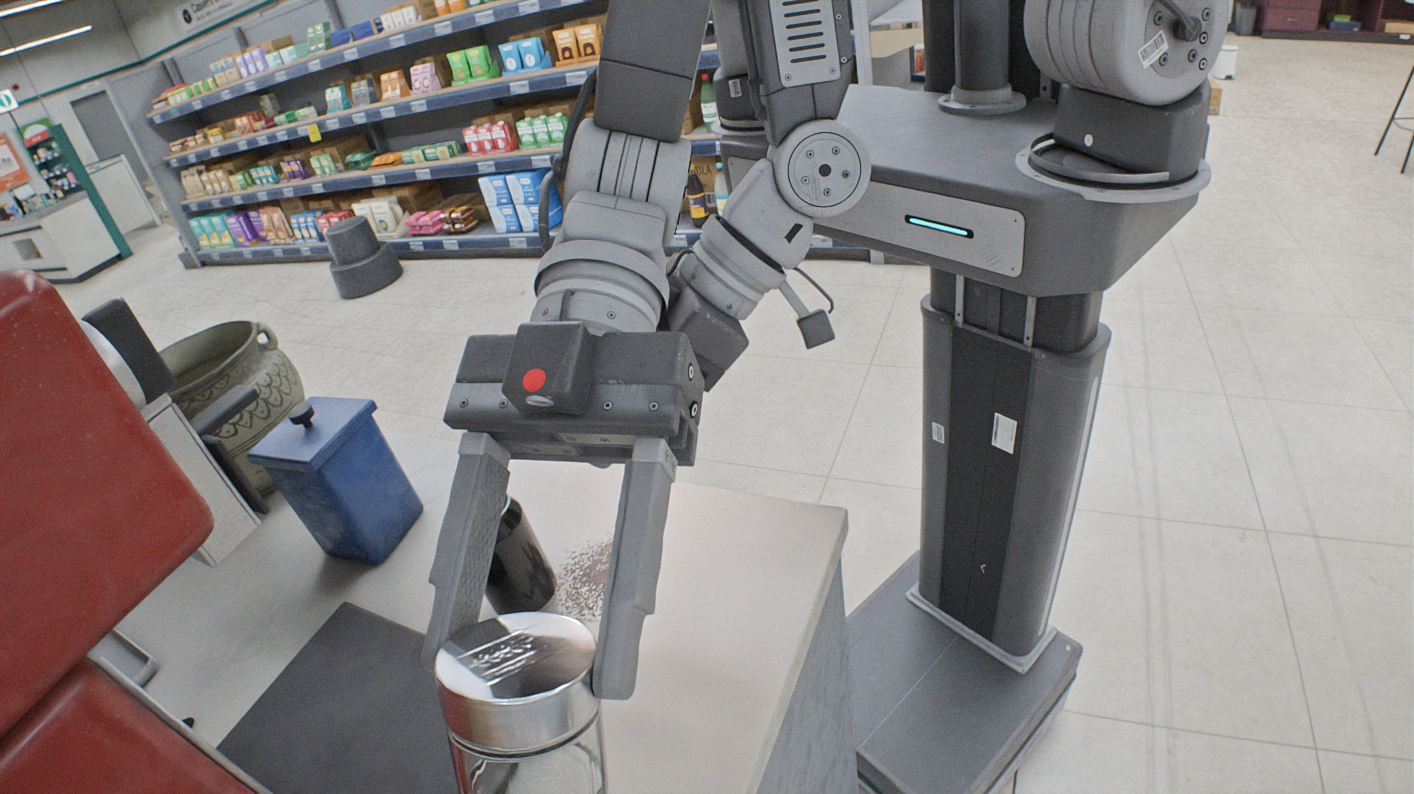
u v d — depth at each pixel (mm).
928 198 507
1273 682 1205
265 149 5066
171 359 765
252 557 709
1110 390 2066
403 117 4341
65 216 5991
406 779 439
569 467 757
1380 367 1900
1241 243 2717
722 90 698
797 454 2077
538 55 3253
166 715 308
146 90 4716
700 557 617
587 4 3420
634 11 310
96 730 219
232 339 794
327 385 3001
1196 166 421
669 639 548
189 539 254
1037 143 506
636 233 329
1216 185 3272
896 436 2068
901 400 2210
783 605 558
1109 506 1686
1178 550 1528
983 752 1018
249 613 635
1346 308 2195
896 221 544
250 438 708
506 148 3596
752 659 520
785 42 394
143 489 235
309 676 524
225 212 5005
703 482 2042
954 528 1091
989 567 1066
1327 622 1276
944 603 1219
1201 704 1211
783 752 522
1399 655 1167
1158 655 1322
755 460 2086
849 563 1698
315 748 466
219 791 269
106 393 220
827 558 592
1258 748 1109
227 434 685
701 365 452
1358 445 1660
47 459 201
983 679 1125
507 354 306
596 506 696
